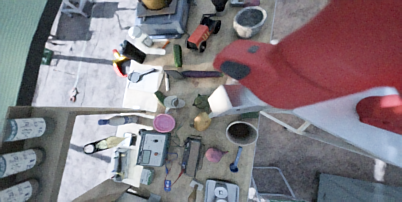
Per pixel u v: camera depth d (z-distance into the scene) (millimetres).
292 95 90
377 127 415
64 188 1672
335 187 852
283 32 1214
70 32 1931
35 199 284
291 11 1215
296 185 1076
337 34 57
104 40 1751
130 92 610
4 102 316
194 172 465
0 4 290
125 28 1682
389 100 363
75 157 1677
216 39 532
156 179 537
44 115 303
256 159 1166
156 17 509
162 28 537
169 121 538
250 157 459
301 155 1087
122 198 513
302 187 1063
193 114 525
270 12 490
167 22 497
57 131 288
